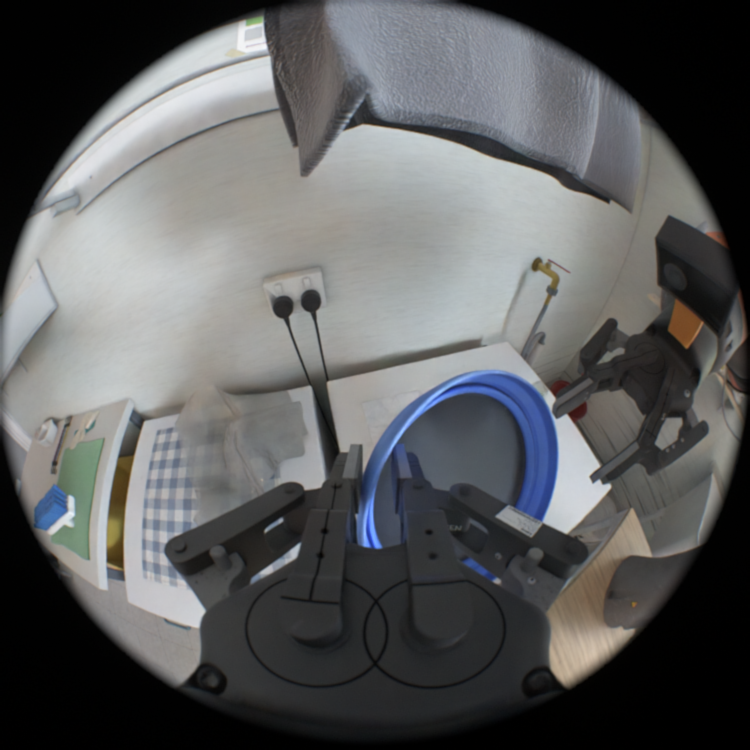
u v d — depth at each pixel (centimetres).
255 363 56.2
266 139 22.4
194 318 41.5
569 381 124.4
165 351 43.7
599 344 12.5
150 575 19.2
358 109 7.4
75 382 33.1
